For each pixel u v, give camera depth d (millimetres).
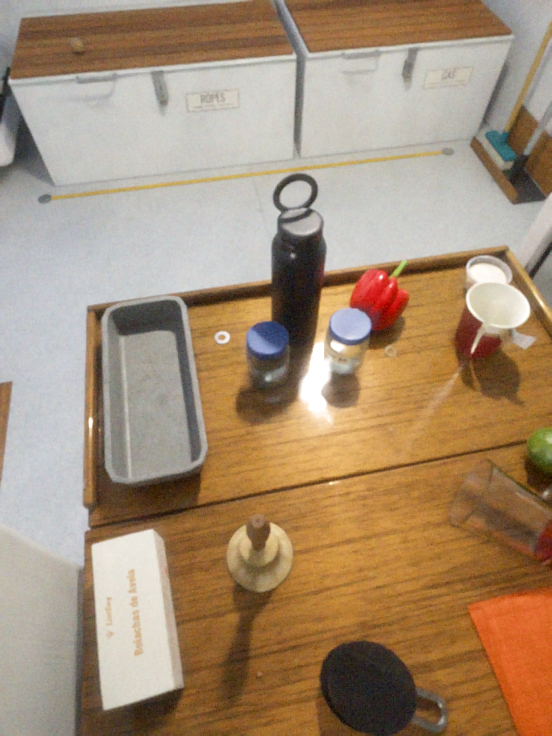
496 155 2204
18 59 1795
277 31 1941
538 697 500
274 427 677
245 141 2126
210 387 712
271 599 556
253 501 619
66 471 1407
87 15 2005
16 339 1666
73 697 534
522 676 510
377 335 768
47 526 1320
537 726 488
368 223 2011
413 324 781
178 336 761
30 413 1510
